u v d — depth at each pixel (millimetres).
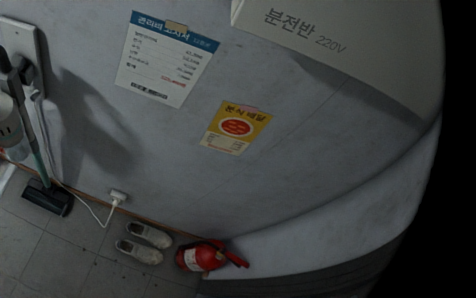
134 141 782
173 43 467
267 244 822
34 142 910
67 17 534
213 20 400
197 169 754
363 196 454
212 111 549
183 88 537
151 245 1328
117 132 784
